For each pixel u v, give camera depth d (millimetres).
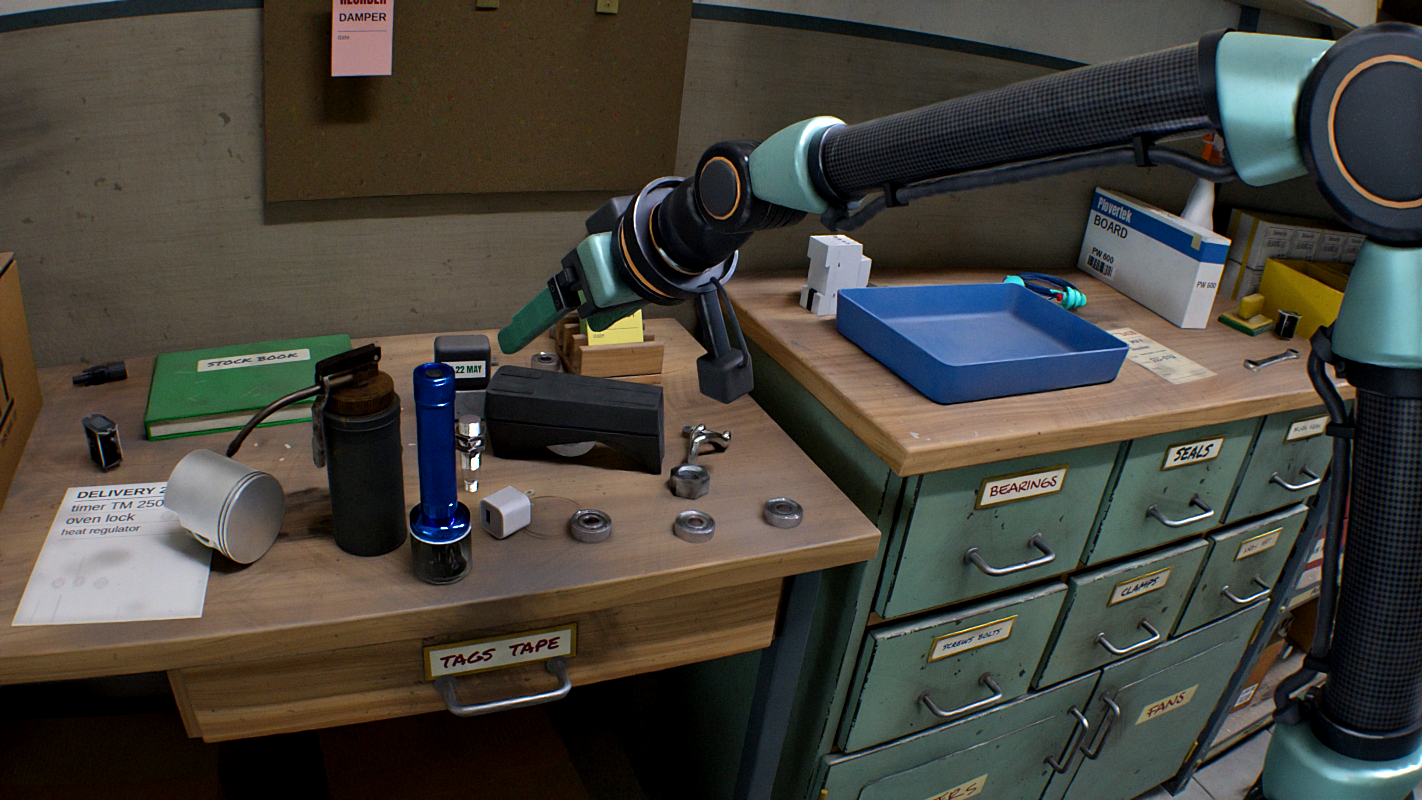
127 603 540
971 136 326
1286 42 227
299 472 717
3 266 647
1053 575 994
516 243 1008
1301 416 1070
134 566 575
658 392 780
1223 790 1571
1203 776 1607
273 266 902
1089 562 982
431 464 580
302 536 642
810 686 966
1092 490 917
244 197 855
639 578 658
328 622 567
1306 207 1608
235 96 804
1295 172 239
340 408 581
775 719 855
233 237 869
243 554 587
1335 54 204
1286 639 1842
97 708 1036
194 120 796
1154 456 942
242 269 888
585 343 922
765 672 837
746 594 740
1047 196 1297
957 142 332
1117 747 1284
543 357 953
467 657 650
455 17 848
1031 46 1160
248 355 850
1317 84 211
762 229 447
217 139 816
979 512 850
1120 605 1065
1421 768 225
